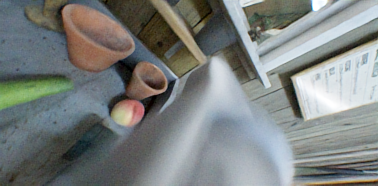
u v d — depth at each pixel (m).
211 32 0.222
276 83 0.474
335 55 0.384
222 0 0.263
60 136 0.207
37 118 0.196
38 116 0.198
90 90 0.286
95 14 0.272
